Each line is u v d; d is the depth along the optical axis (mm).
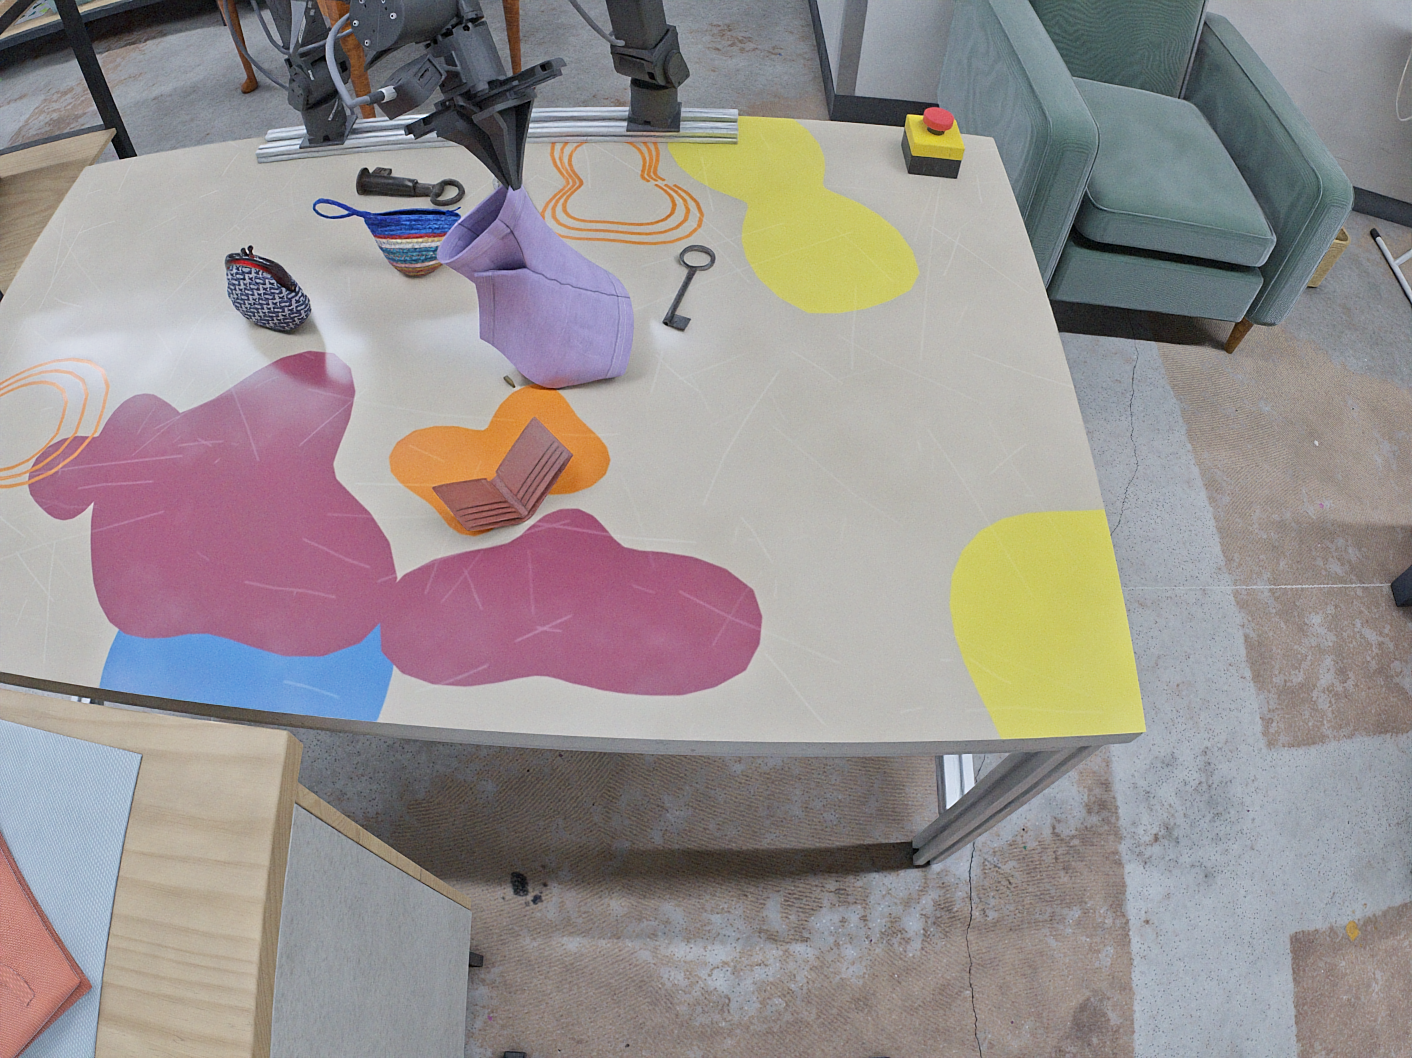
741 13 2675
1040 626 790
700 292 992
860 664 770
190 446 879
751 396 917
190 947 541
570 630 783
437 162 1121
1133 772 1422
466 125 711
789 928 1299
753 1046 1201
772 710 748
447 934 1068
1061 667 769
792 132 1159
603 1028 1212
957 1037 1201
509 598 797
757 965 1269
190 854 579
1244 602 1594
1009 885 1328
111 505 839
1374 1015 1137
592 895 1322
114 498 843
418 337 955
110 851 571
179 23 2843
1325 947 1223
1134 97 1774
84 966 519
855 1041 1203
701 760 1441
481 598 796
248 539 822
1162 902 1298
